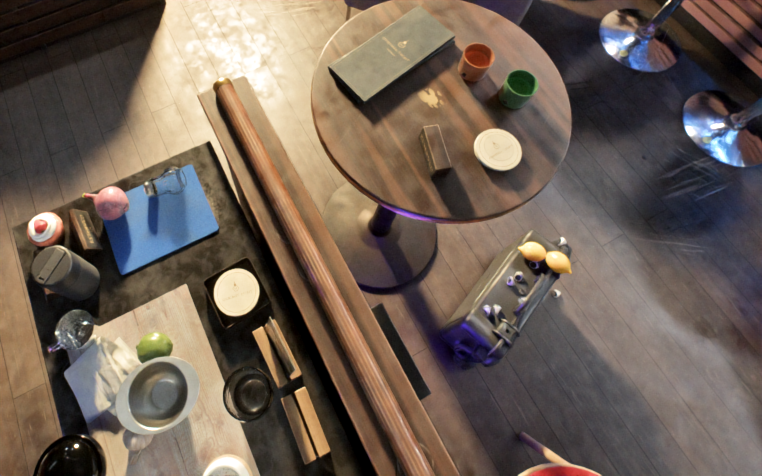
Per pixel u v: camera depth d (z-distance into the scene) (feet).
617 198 6.990
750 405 5.844
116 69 8.068
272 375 3.279
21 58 8.190
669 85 7.803
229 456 3.143
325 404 3.294
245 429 3.236
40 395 5.984
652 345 6.143
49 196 7.110
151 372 3.312
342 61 3.835
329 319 3.264
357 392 3.147
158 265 3.714
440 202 3.389
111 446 3.200
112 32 8.404
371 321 3.334
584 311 6.329
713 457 5.621
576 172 7.172
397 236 6.640
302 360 3.413
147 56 8.174
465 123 3.656
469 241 6.745
